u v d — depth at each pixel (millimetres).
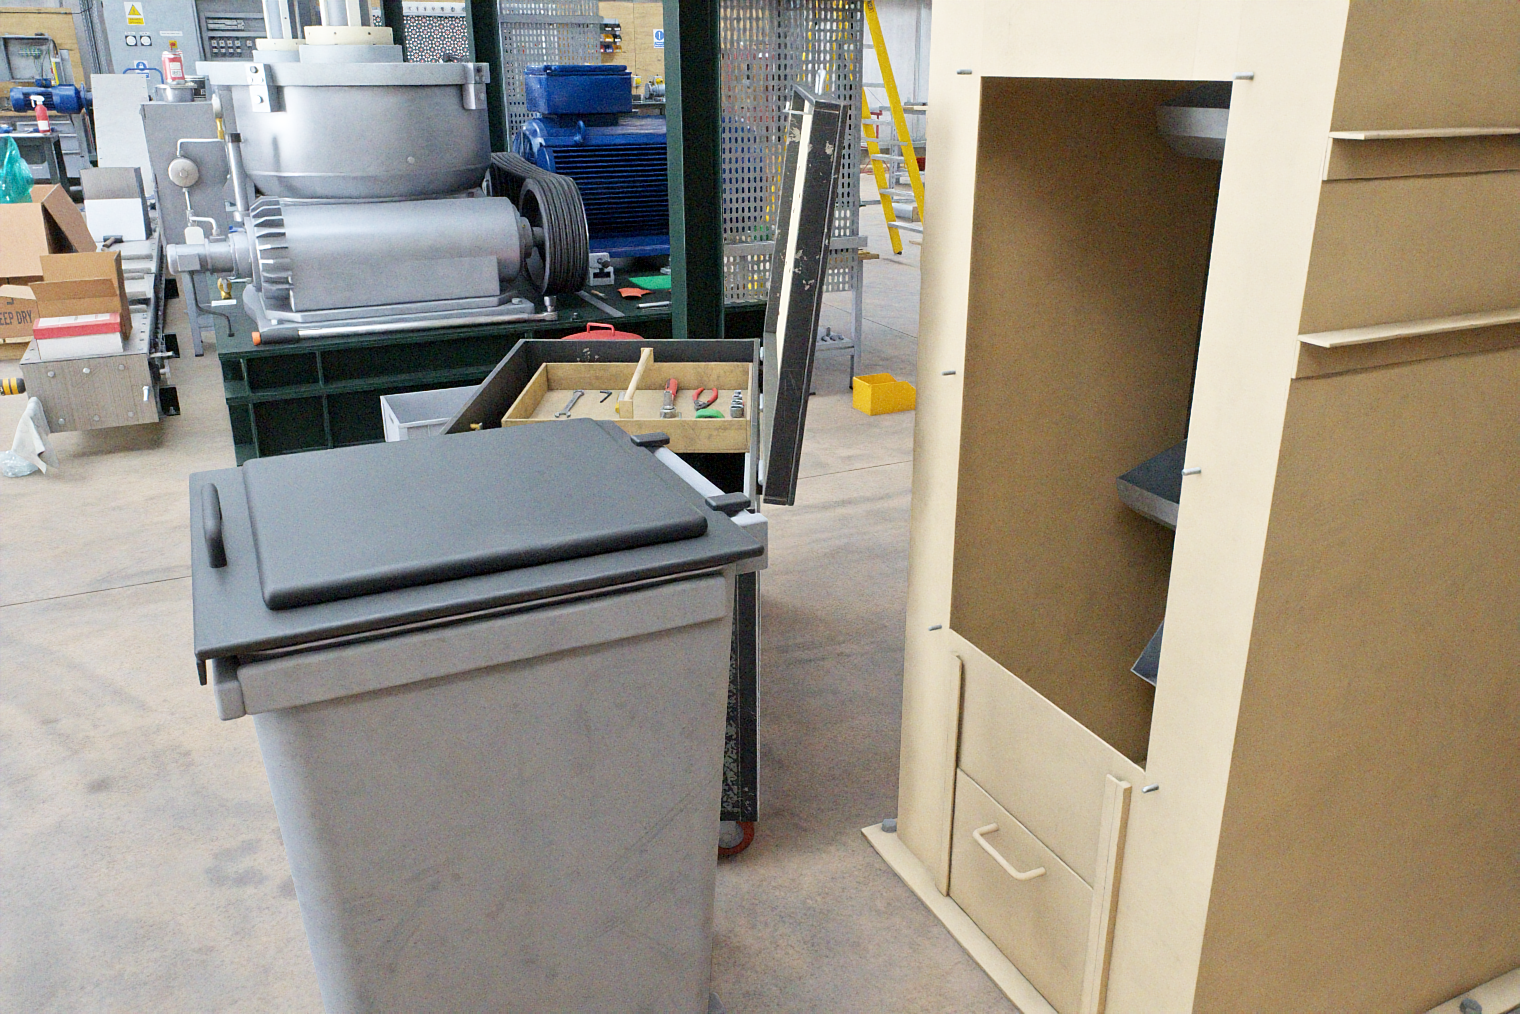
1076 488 2115
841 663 2851
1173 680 1456
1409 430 1338
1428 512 1402
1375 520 1363
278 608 1079
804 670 2818
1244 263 1259
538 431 1520
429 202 4495
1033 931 1815
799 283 1726
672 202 4259
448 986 1278
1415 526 1400
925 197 1792
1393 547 1394
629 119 5538
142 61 11805
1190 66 1285
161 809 2294
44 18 11721
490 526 1210
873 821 2259
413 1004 1266
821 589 3250
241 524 1280
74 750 2490
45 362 4344
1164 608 2316
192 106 4346
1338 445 1293
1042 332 1970
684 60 4079
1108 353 2048
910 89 16366
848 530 3658
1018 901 1841
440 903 1234
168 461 4282
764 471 1955
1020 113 1818
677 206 4220
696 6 4038
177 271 4200
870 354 5850
